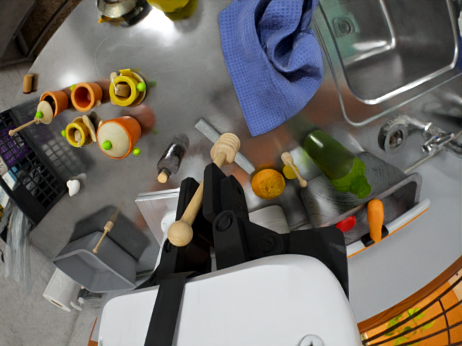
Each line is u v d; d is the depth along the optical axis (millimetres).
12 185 350
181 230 81
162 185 425
